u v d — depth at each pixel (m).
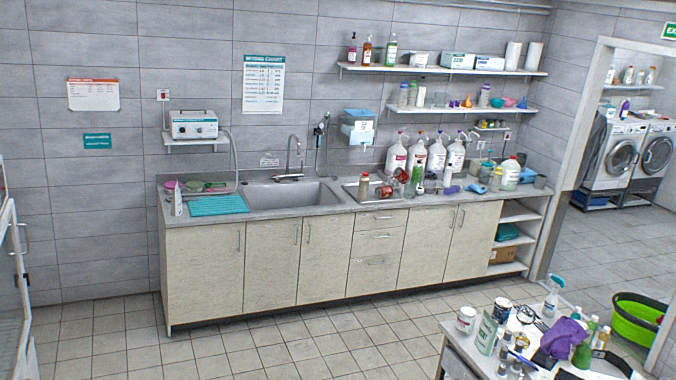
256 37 3.523
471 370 2.658
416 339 3.772
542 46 4.314
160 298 3.917
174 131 3.339
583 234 5.766
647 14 3.554
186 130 3.365
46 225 3.487
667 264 5.294
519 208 4.614
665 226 6.217
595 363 2.493
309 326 3.786
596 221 6.146
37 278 3.607
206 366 3.310
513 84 4.529
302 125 3.914
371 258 3.910
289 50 3.646
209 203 3.443
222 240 3.363
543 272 4.674
